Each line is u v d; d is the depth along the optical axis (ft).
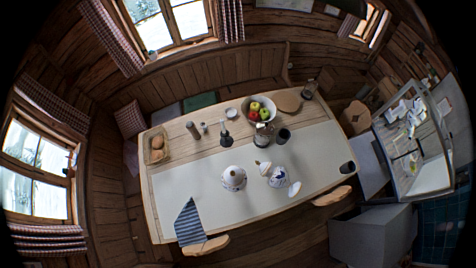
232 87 4.613
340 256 3.242
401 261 1.861
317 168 2.614
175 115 4.226
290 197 2.296
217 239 2.244
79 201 1.837
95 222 2.097
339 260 3.390
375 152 4.368
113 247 2.288
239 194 2.532
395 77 3.355
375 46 2.764
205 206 2.482
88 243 1.639
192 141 2.911
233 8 1.944
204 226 2.366
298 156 2.711
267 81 4.673
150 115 4.432
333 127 2.902
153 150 2.863
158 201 2.526
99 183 2.678
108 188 2.971
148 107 4.227
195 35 2.858
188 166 2.734
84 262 1.227
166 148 2.591
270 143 2.820
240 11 2.053
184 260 4.199
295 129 2.912
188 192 2.572
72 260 0.922
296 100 3.093
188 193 2.566
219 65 3.808
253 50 3.577
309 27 2.982
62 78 1.274
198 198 2.532
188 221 2.384
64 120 1.459
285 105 3.046
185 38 2.840
